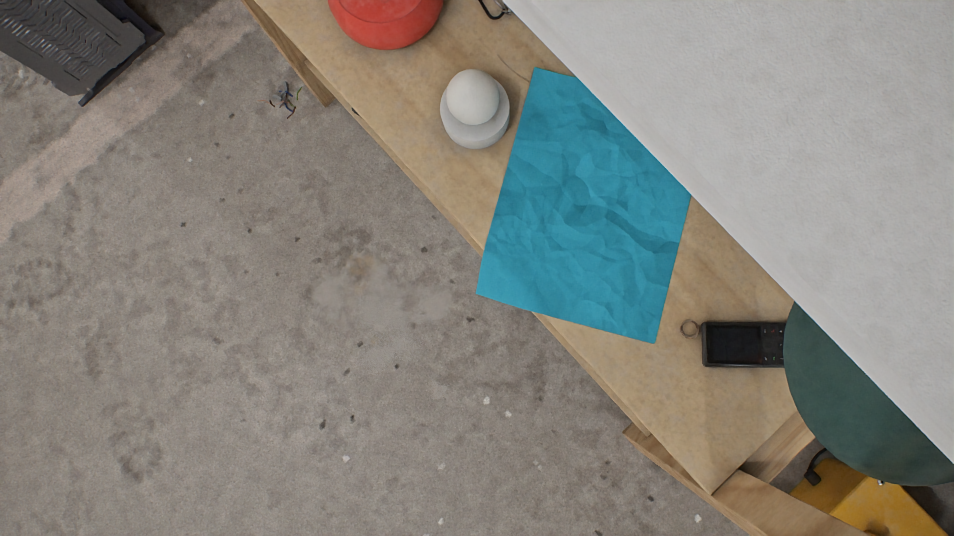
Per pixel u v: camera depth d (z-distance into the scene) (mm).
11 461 1358
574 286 755
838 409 394
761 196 143
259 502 1338
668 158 151
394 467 1341
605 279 755
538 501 1328
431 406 1354
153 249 1406
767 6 148
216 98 1443
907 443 377
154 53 1458
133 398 1369
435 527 1326
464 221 767
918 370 138
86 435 1361
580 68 154
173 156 1429
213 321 1384
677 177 155
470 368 1362
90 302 1395
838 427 398
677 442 733
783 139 144
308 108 1436
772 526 571
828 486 1215
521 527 1322
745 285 752
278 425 1356
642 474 1330
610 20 148
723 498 696
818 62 146
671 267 756
